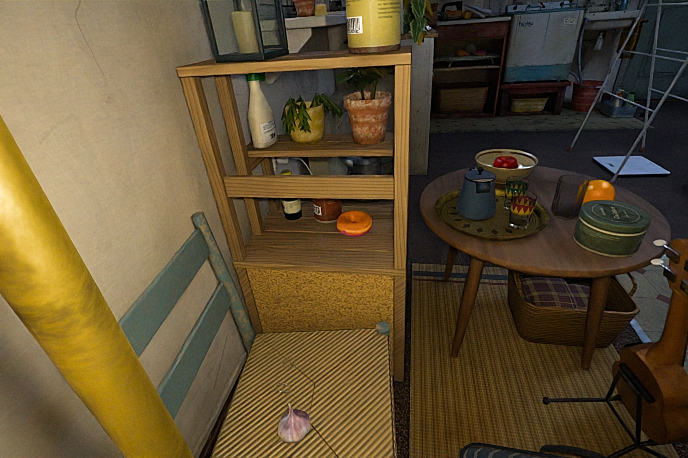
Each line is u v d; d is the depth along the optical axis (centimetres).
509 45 314.9
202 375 82.6
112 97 55.7
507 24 301.8
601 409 91.5
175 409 55.3
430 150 274.6
